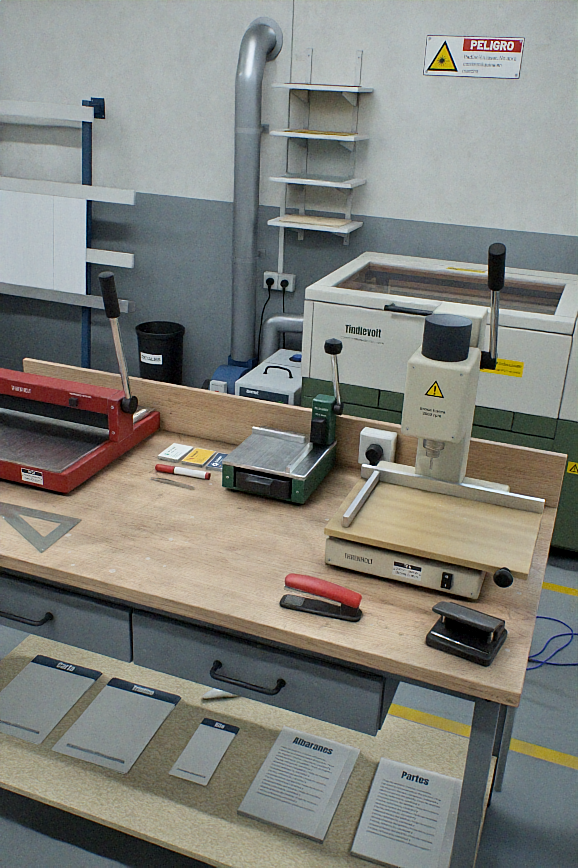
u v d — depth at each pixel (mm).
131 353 4866
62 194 4449
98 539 1719
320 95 3975
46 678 2368
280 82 4020
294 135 3822
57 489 1873
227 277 4478
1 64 4512
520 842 2154
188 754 2129
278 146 4132
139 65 4240
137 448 2136
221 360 4670
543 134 3696
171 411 2219
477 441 1944
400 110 3871
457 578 1552
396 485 1786
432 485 1761
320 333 3357
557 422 3144
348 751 2149
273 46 3956
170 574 1612
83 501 1865
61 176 4621
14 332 5114
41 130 4565
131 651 1658
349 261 4208
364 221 4110
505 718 2151
